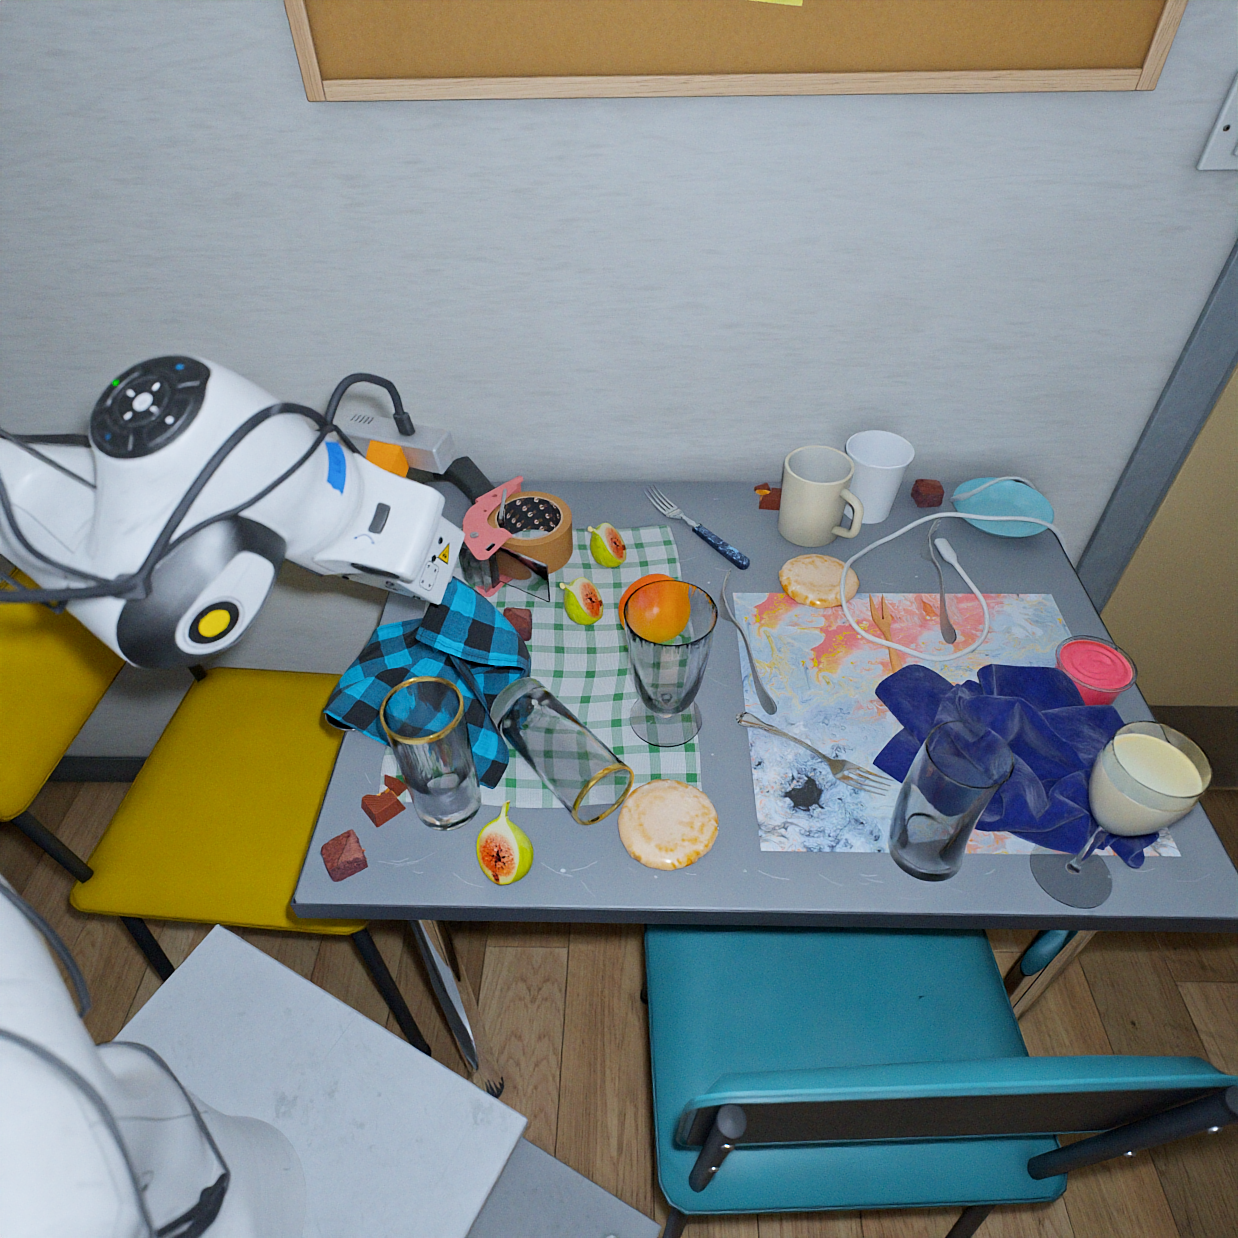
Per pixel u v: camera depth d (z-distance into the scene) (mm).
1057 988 1359
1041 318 962
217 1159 522
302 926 991
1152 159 844
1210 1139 1206
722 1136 525
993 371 1010
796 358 1004
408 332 993
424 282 950
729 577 975
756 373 1019
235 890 1003
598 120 831
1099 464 1099
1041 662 883
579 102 821
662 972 934
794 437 1081
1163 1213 1146
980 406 1043
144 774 1132
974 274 929
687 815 745
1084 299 945
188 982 737
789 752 808
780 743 815
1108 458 1092
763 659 893
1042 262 918
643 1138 1220
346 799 781
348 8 762
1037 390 1026
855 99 813
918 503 1072
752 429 1074
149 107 833
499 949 1420
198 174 876
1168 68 789
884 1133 660
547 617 944
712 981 915
